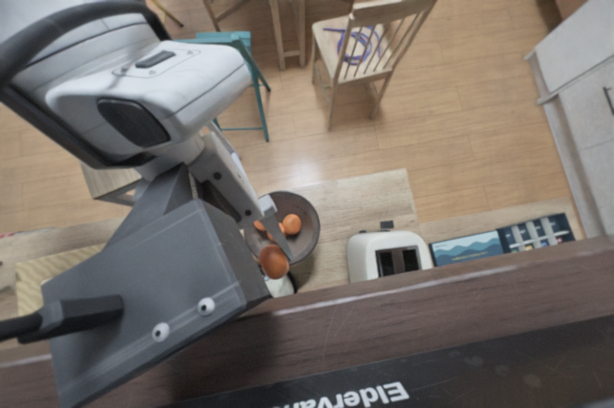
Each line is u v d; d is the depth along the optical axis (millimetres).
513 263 138
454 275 135
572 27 1427
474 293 131
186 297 67
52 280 73
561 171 1651
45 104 95
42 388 122
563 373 82
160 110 84
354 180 685
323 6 1796
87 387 63
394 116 1688
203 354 125
